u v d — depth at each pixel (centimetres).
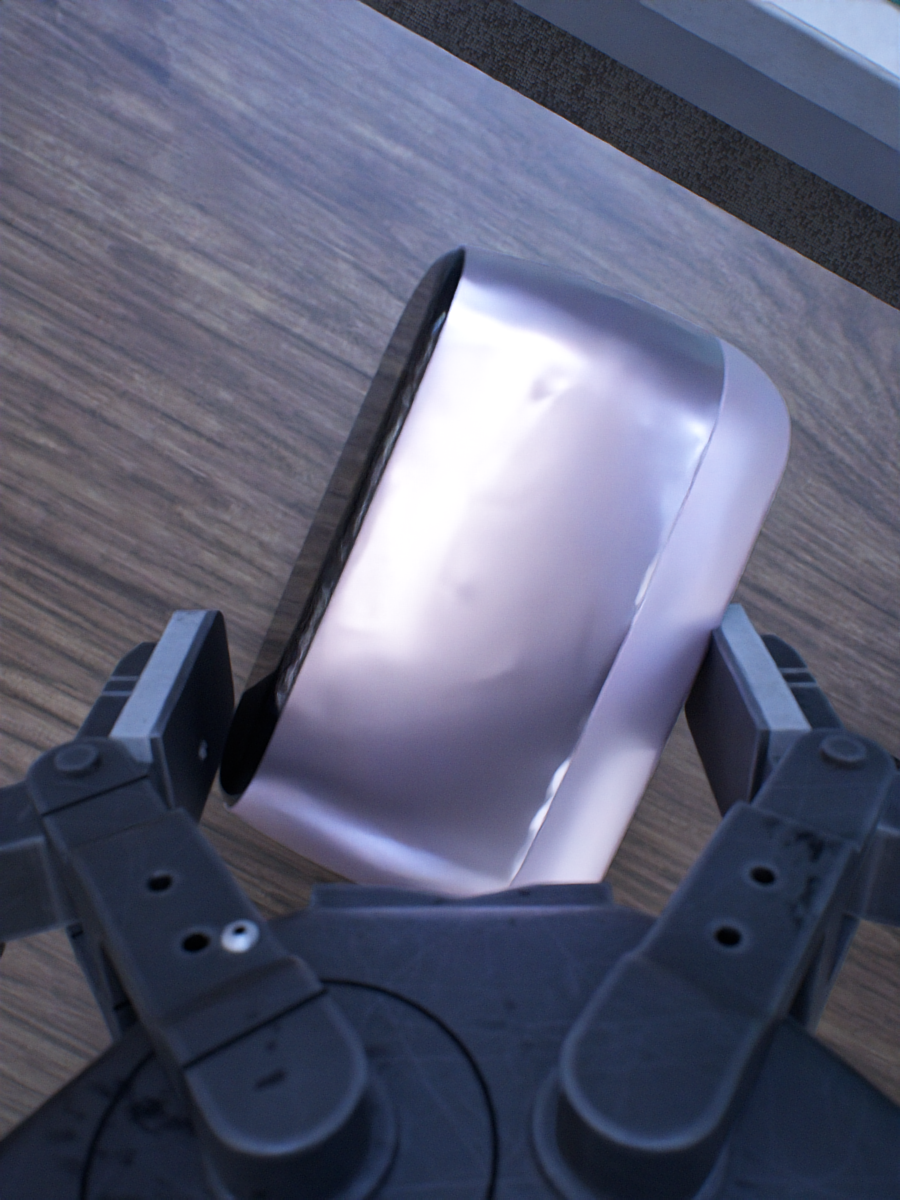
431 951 9.3
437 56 23.8
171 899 9.1
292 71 23.8
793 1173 7.3
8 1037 25.5
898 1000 26.0
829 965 10.6
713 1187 7.1
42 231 23.9
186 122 23.8
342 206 24.0
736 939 8.7
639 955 8.3
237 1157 6.8
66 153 23.8
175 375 24.3
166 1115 7.8
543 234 24.2
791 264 24.4
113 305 24.1
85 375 24.2
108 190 23.9
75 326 24.1
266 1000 7.8
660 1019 7.5
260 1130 6.8
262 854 25.3
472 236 24.2
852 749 11.6
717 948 8.5
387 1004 8.7
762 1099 7.9
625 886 25.6
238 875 25.3
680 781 25.4
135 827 10.0
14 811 11.8
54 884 11.7
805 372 24.6
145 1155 7.5
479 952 9.2
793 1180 7.3
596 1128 6.8
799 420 24.7
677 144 103.2
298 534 24.7
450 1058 8.2
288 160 23.9
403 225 24.1
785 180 103.8
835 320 24.5
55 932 25.3
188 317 24.2
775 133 29.1
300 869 25.4
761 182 103.7
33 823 11.6
